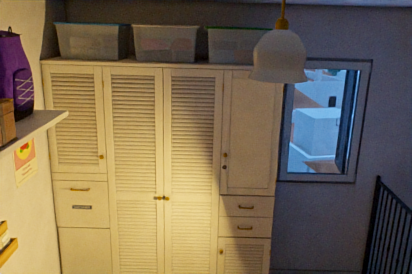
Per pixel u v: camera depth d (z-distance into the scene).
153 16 3.077
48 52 2.763
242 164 2.842
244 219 2.963
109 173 2.858
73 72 2.649
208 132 2.778
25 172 2.463
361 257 3.694
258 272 3.098
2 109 1.442
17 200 2.373
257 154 2.820
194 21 3.087
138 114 2.740
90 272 3.100
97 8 3.060
